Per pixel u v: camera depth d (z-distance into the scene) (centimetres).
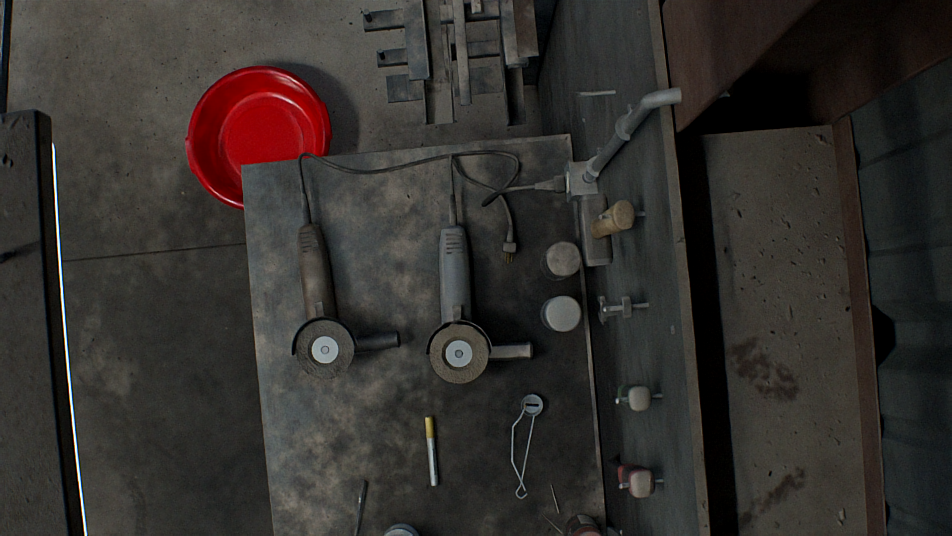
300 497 241.7
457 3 255.2
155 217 335.1
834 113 137.3
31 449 85.1
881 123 124.0
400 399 242.9
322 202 245.2
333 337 235.3
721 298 139.3
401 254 244.6
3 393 85.3
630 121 147.0
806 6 81.2
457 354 235.0
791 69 143.0
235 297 333.8
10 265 85.9
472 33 338.3
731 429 138.4
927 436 118.4
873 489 134.7
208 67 337.6
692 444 135.3
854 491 138.0
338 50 338.0
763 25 93.6
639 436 181.8
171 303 333.7
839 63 133.2
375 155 245.7
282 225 244.9
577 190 210.1
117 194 335.5
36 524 84.8
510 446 242.4
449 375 233.9
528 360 243.4
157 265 334.3
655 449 165.4
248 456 331.3
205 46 338.0
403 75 337.0
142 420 331.7
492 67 337.2
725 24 106.9
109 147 336.3
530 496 241.8
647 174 151.6
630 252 174.6
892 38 115.1
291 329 243.6
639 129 154.6
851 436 138.3
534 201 245.2
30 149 86.4
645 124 149.2
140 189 335.6
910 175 116.7
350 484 241.9
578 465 242.2
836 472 138.1
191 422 331.7
